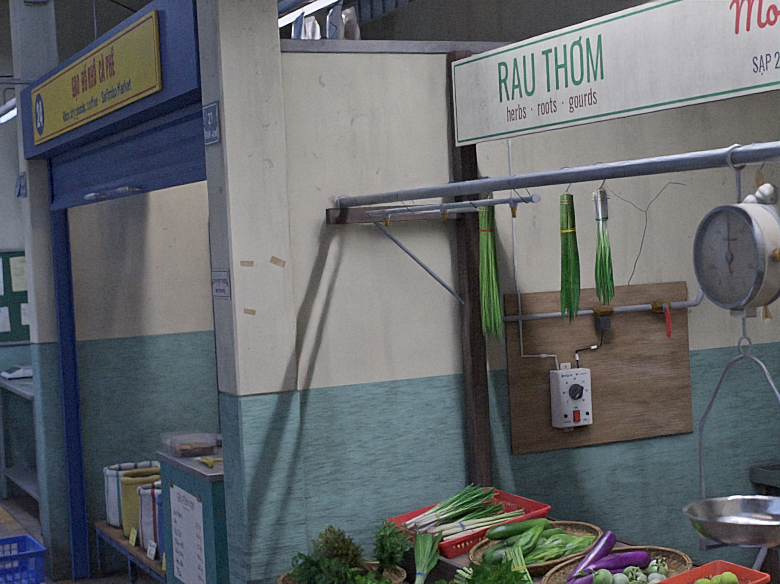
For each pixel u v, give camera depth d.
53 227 7.115
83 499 7.234
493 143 4.566
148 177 5.376
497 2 7.738
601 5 6.806
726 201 4.972
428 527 4.171
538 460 4.655
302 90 4.279
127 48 4.989
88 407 7.313
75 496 7.230
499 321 4.238
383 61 4.394
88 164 6.324
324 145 4.312
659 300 4.801
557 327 4.664
